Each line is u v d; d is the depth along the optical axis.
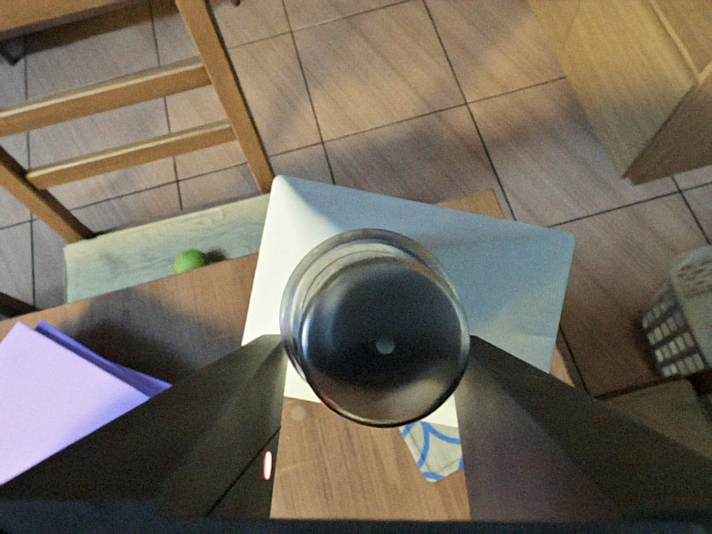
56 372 0.499
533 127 1.500
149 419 0.078
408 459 0.508
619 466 0.062
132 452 0.066
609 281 1.326
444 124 1.528
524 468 0.083
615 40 1.206
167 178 1.541
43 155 1.607
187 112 1.619
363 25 1.683
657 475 0.060
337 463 0.512
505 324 0.179
